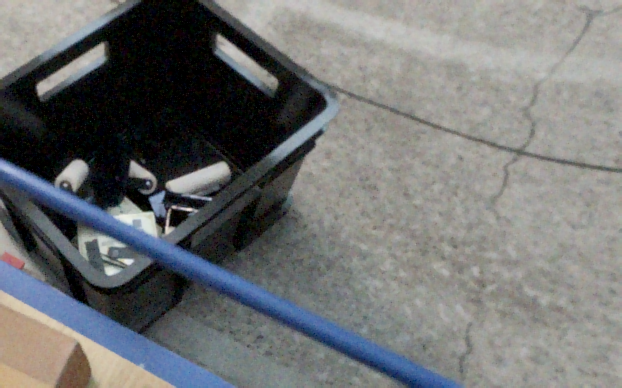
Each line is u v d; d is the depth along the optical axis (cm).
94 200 80.7
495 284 80.4
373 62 98.4
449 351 76.5
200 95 85.2
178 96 90.5
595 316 78.1
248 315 79.3
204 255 73.3
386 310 79.2
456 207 85.9
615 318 78.0
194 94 86.3
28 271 83.1
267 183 66.2
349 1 104.4
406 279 81.1
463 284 80.6
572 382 74.5
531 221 84.5
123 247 75.4
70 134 82.2
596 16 98.4
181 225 57.9
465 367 75.5
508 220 84.7
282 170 66.9
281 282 81.4
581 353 76.1
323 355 76.7
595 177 86.9
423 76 96.7
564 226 83.9
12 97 68.4
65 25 103.9
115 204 78.3
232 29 69.8
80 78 74.6
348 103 94.8
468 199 86.4
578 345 76.5
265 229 83.3
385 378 75.1
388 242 83.7
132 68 80.9
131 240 32.6
